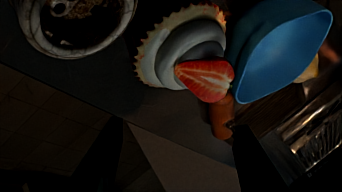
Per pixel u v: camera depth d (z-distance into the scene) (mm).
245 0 272
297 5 256
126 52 247
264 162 107
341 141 1016
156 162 1576
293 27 316
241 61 261
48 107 1597
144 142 1638
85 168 98
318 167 3206
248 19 253
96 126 1929
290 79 332
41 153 1847
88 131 1925
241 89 319
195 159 1521
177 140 409
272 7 252
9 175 1782
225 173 1452
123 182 2729
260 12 250
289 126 576
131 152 2397
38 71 216
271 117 514
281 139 580
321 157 989
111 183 105
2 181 1669
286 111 527
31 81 1415
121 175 2606
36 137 1718
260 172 102
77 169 97
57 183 2118
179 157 1550
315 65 374
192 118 385
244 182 108
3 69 1285
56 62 219
